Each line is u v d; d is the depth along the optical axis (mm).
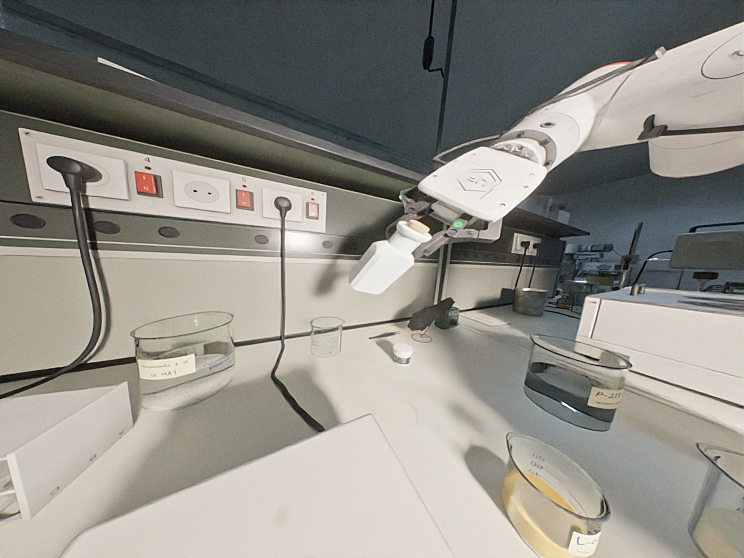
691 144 162
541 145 174
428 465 179
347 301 516
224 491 95
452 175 184
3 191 246
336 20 977
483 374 333
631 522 144
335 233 466
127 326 323
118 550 75
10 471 126
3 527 129
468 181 179
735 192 1930
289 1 912
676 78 132
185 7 948
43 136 250
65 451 151
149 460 175
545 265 1081
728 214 1960
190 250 343
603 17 928
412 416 236
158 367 215
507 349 438
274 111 1203
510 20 952
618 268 2235
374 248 192
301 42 1082
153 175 300
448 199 177
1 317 263
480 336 512
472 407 255
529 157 175
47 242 269
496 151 184
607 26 962
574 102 169
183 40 1094
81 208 258
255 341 425
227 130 305
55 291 281
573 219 3005
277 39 1071
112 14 986
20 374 280
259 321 419
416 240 169
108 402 182
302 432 209
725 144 158
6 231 252
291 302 446
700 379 290
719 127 135
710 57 121
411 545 79
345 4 915
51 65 199
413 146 2005
